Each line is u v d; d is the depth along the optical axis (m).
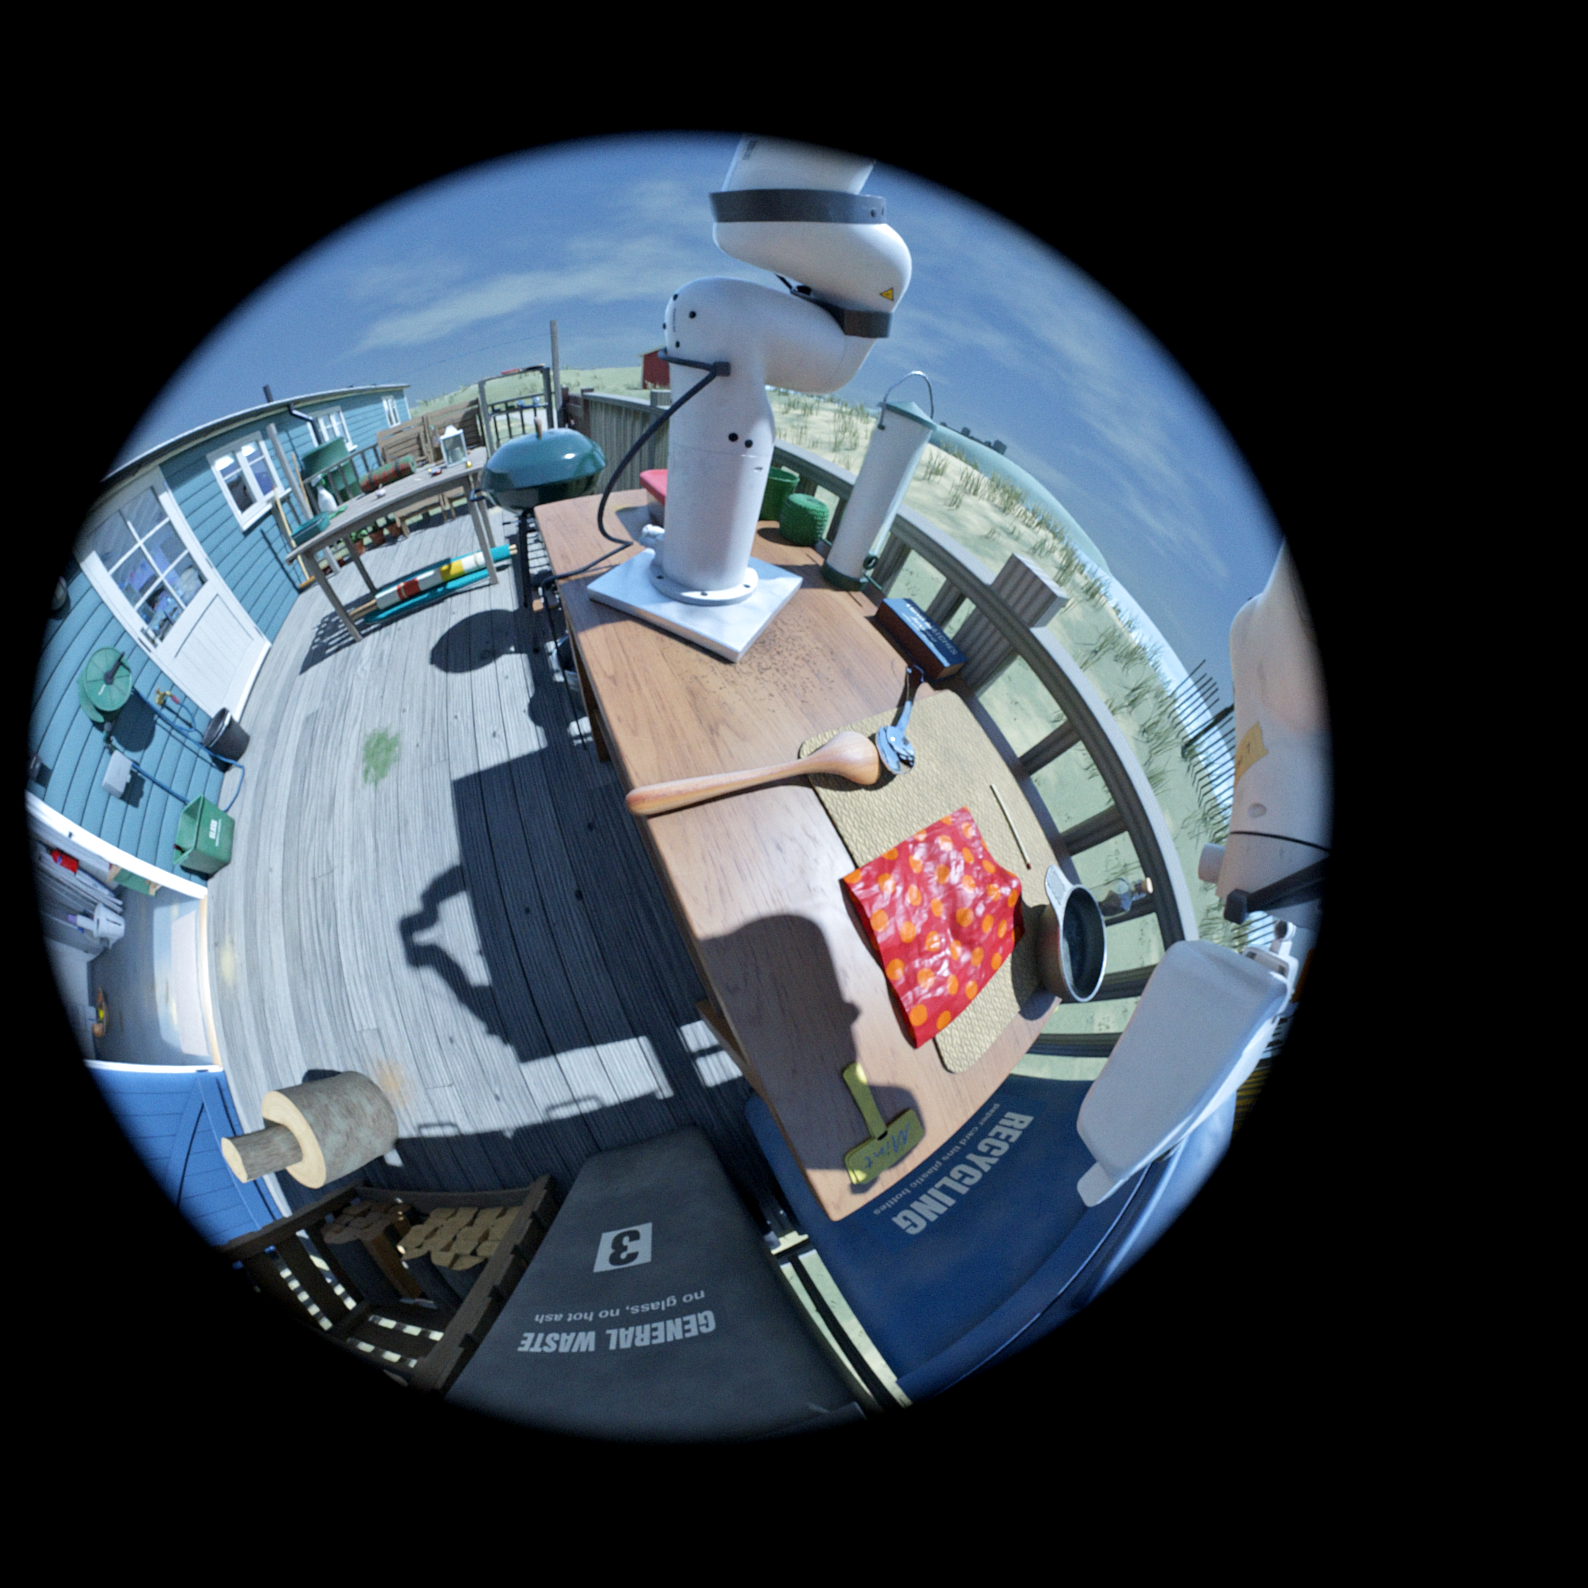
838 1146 0.152
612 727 0.284
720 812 0.258
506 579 1.737
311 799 1.057
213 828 0.757
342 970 0.803
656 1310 0.126
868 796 0.269
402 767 1.165
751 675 0.321
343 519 0.930
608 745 0.917
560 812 1.145
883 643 0.370
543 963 0.929
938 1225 0.134
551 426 1.880
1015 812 0.276
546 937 0.964
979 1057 0.172
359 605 1.668
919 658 0.354
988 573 0.311
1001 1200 0.111
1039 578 0.223
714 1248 0.242
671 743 0.281
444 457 1.179
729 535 0.280
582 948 0.961
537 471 0.784
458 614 1.583
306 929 0.827
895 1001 0.201
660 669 0.316
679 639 0.336
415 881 0.985
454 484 1.109
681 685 0.309
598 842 1.109
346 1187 0.342
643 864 1.089
